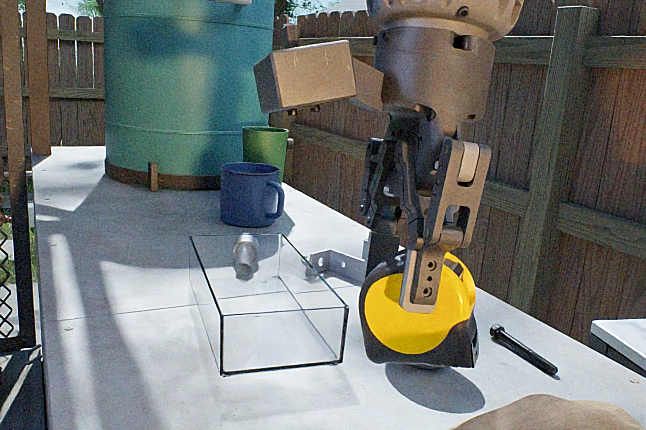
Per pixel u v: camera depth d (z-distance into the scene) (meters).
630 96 1.645
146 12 0.960
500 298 2.157
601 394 0.456
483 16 0.333
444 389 0.448
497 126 2.126
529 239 1.898
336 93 0.325
